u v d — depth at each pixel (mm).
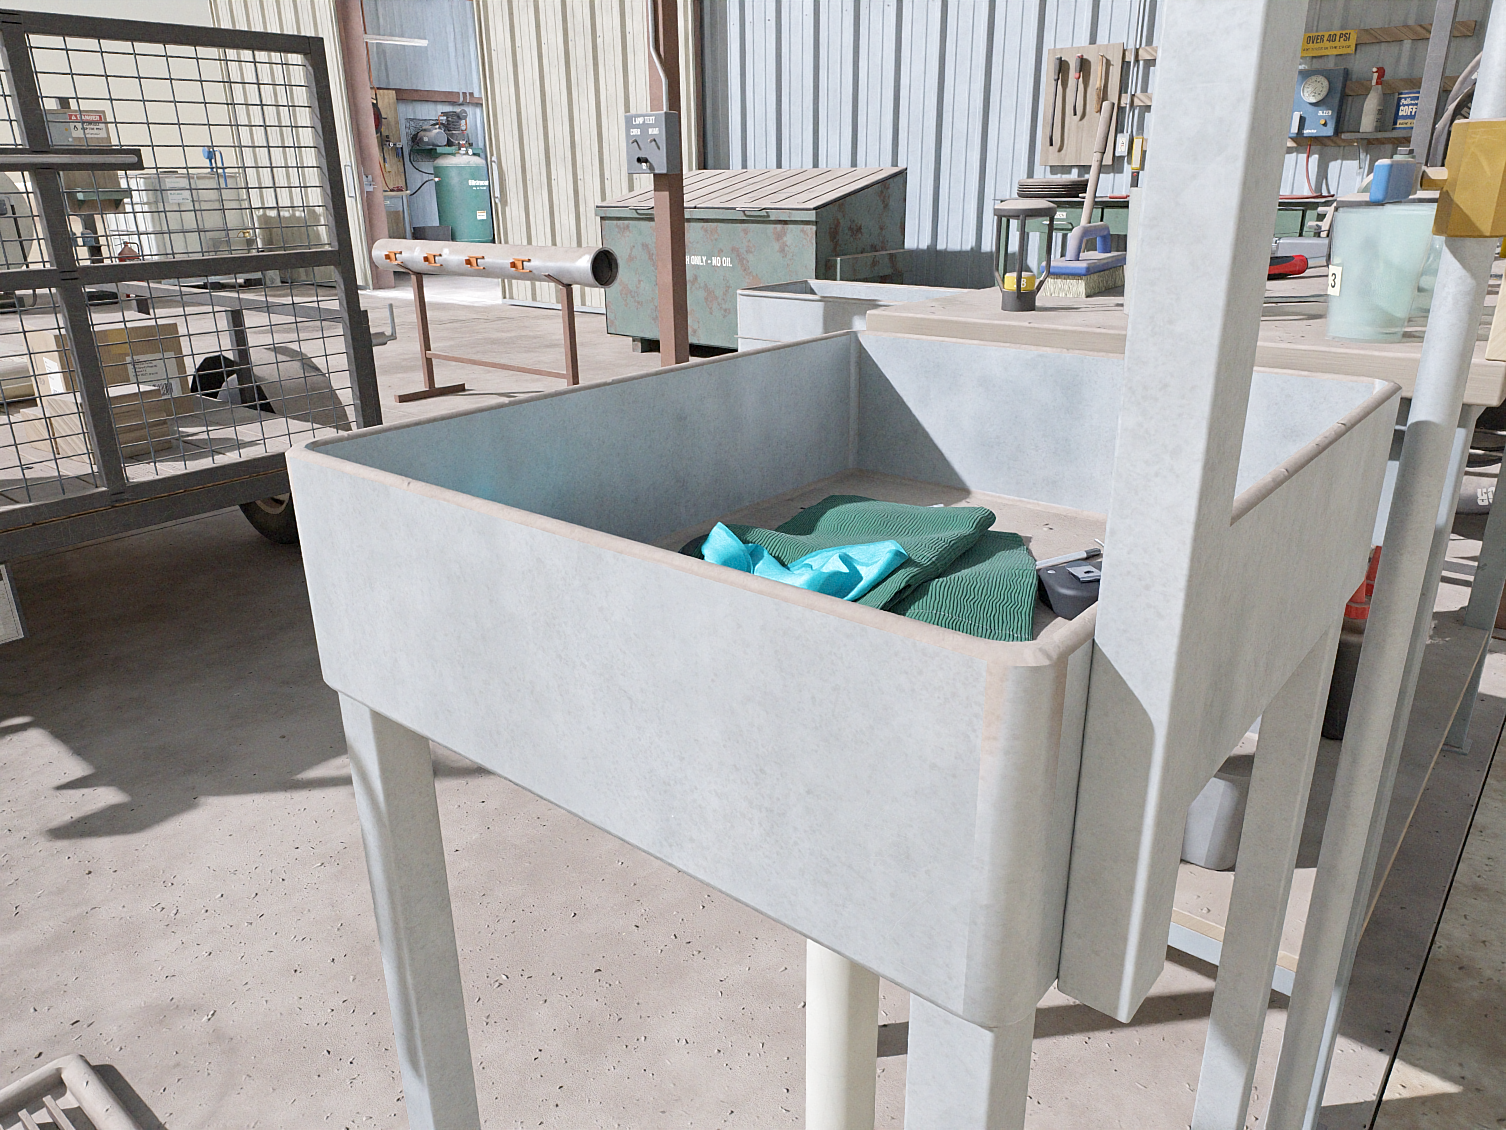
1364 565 816
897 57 6418
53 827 1847
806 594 407
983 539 893
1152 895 397
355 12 9890
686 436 915
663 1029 1392
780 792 441
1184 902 1233
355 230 10335
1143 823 382
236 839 1806
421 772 723
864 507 898
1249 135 301
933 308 1235
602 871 1709
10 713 2246
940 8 6151
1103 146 3470
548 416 792
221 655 2505
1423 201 1279
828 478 1094
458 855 1755
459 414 733
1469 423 910
